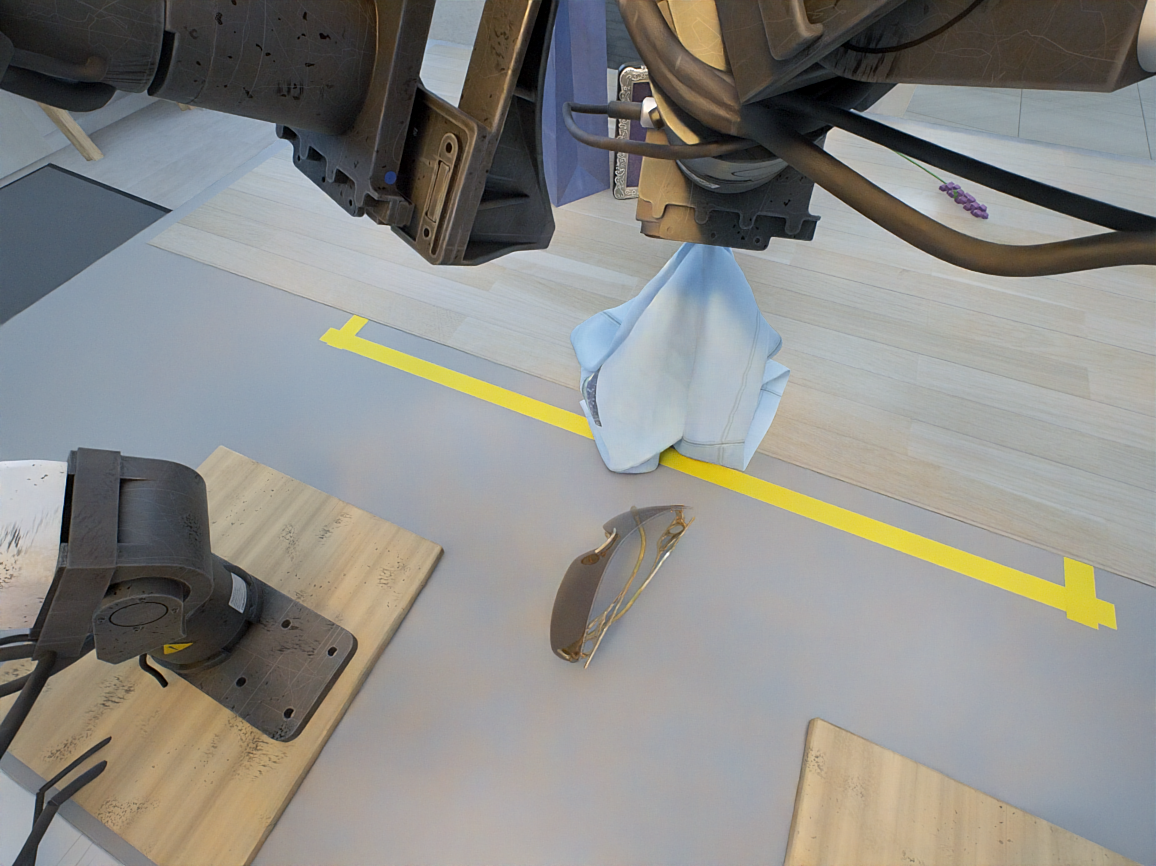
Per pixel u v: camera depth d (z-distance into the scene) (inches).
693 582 15.63
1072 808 12.38
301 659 13.84
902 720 13.48
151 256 25.17
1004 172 4.24
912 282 22.81
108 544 9.80
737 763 13.04
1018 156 28.31
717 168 6.40
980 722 13.42
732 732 13.42
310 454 18.53
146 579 10.35
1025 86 3.02
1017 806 12.43
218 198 27.77
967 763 12.93
